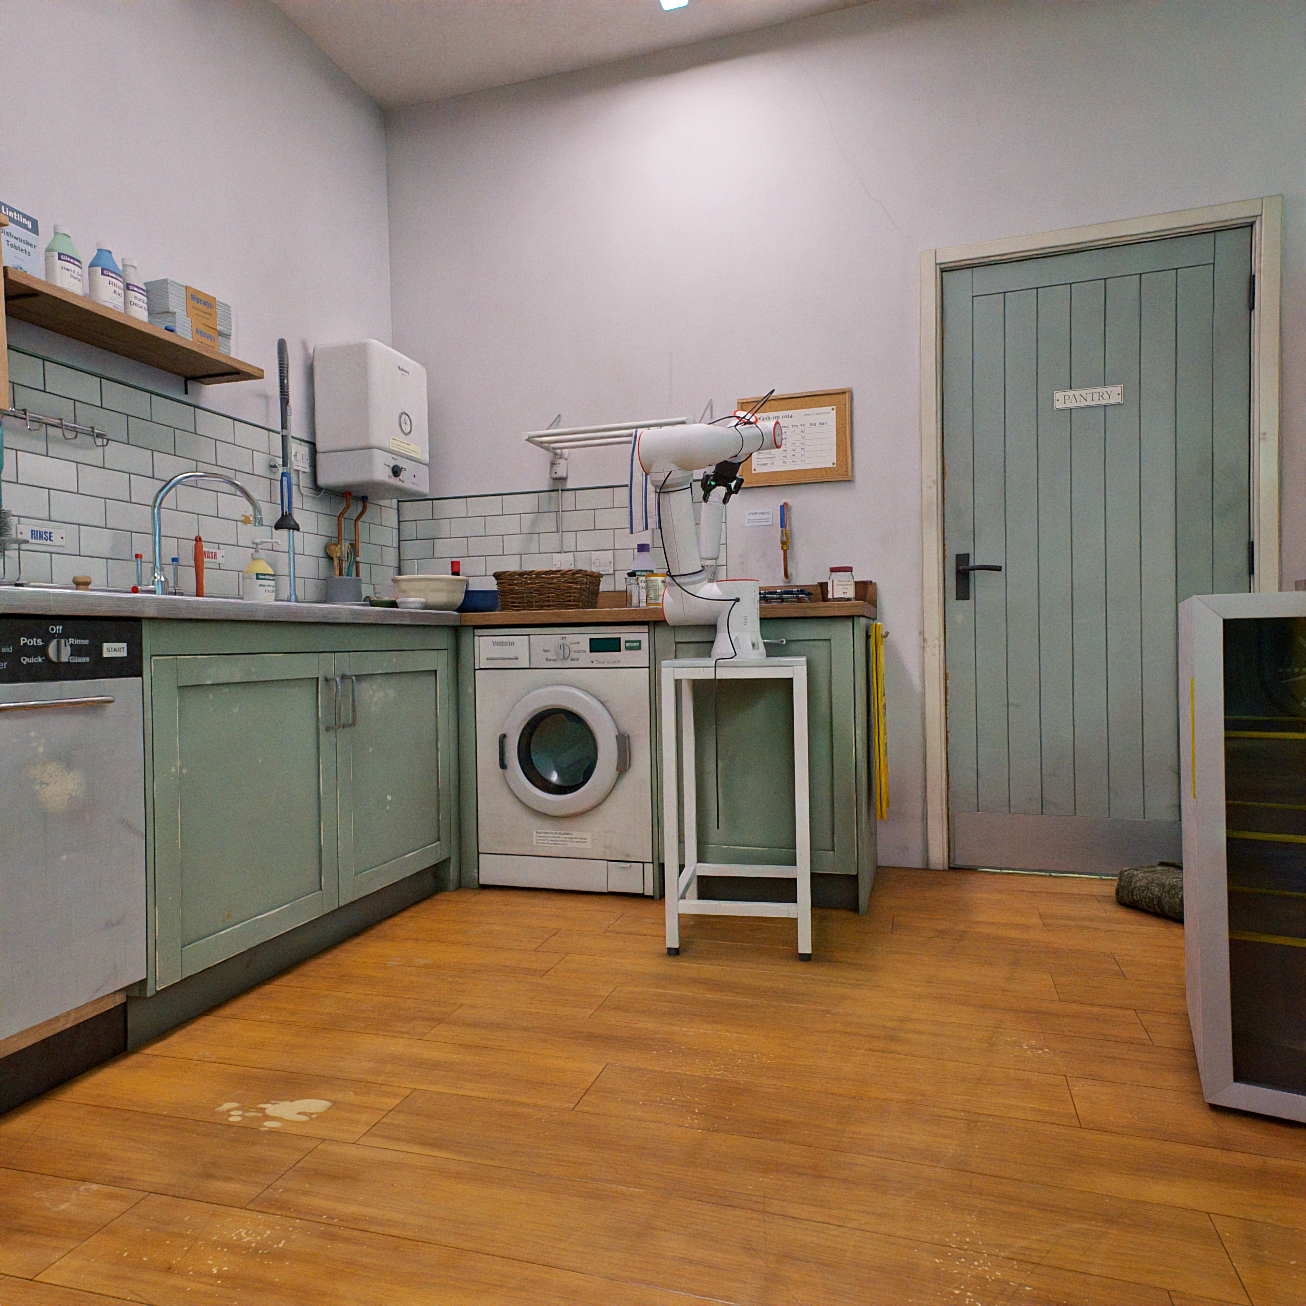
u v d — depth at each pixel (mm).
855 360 3178
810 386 3226
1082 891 2836
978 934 2437
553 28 3241
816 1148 1431
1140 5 2911
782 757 2681
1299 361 2797
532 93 3521
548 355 3520
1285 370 2807
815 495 3226
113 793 1748
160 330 2356
